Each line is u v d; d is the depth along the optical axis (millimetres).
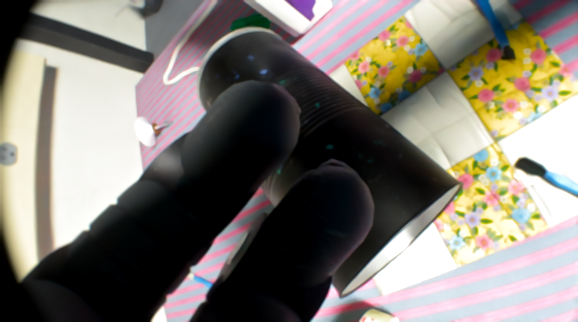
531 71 179
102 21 543
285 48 217
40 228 324
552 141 169
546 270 163
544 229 166
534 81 177
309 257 51
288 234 52
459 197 199
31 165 315
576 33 163
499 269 180
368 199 54
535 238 169
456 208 199
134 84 551
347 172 56
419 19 227
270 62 198
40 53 408
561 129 166
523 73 182
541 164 168
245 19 354
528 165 173
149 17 617
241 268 52
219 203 57
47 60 416
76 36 440
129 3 627
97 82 484
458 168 201
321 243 51
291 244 52
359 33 260
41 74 366
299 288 55
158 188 52
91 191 403
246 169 54
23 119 324
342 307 242
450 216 201
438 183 139
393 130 170
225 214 57
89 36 462
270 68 194
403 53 233
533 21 180
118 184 443
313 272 53
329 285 57
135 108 530
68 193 374
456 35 210
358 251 132
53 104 402
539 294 164
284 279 54
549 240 165
